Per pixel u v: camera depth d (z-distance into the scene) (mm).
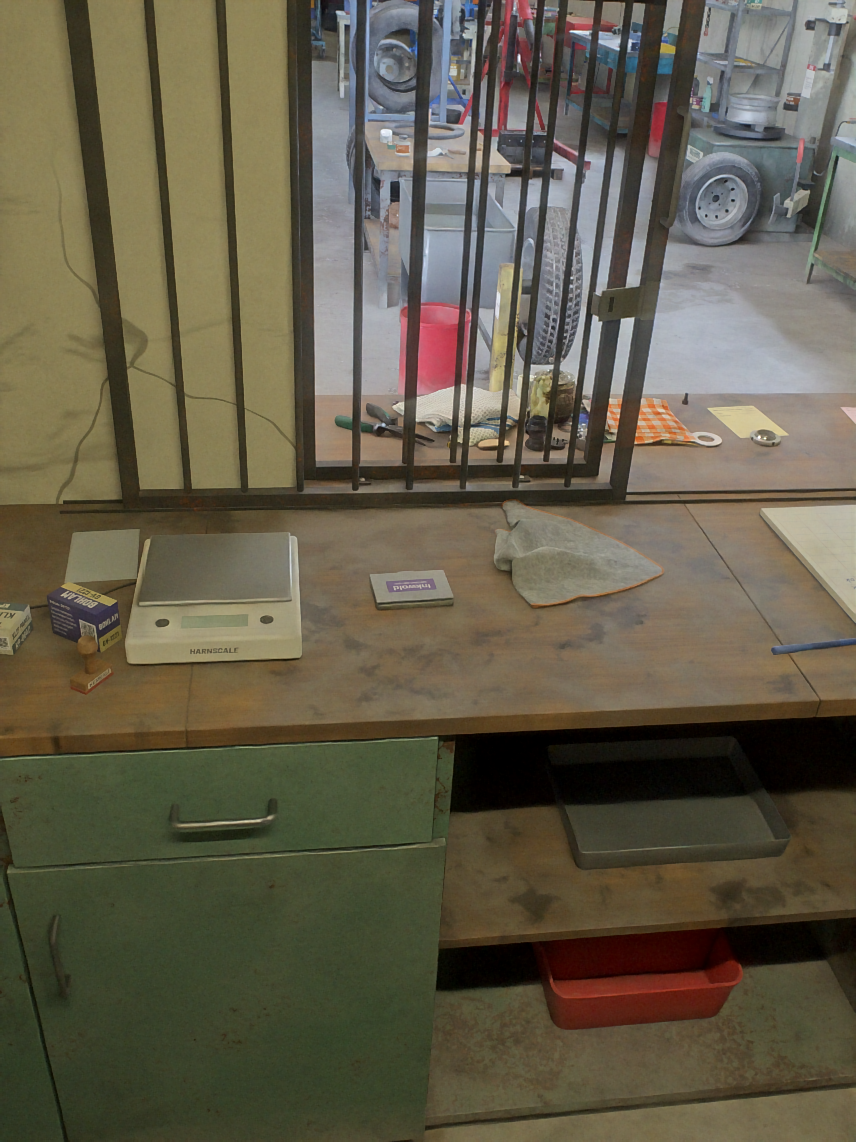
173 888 1394
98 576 1528
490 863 1710
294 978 1521
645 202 8337
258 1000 1536
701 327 5752
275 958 1493
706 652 1443
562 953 1998
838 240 7510
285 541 1535
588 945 1995
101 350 1589
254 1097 1657
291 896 1431
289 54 1389
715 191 7158
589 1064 1894
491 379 4280
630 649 1440
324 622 1458
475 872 1692
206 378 1633
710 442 2028
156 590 1409
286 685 1335
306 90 1498
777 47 8342
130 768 1278
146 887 1387
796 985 2059
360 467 1820
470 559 1622
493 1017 1965
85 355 1590
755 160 7166
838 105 7462
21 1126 1619
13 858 1330
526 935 1596
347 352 5150
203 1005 1526
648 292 1614
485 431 1983
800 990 2050
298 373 1619
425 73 1422
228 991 1517
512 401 2083
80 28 1336
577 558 1590
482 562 1616
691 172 6989
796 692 1376
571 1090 1850
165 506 1700
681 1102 1921
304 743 1296
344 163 9048
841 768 1949
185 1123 1669
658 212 1555
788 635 1488
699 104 9017
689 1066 1900
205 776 1300
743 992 2039
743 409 2191
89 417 1642
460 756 1925
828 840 1791
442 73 6369
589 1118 1897
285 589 1427
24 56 1374
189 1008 1525
